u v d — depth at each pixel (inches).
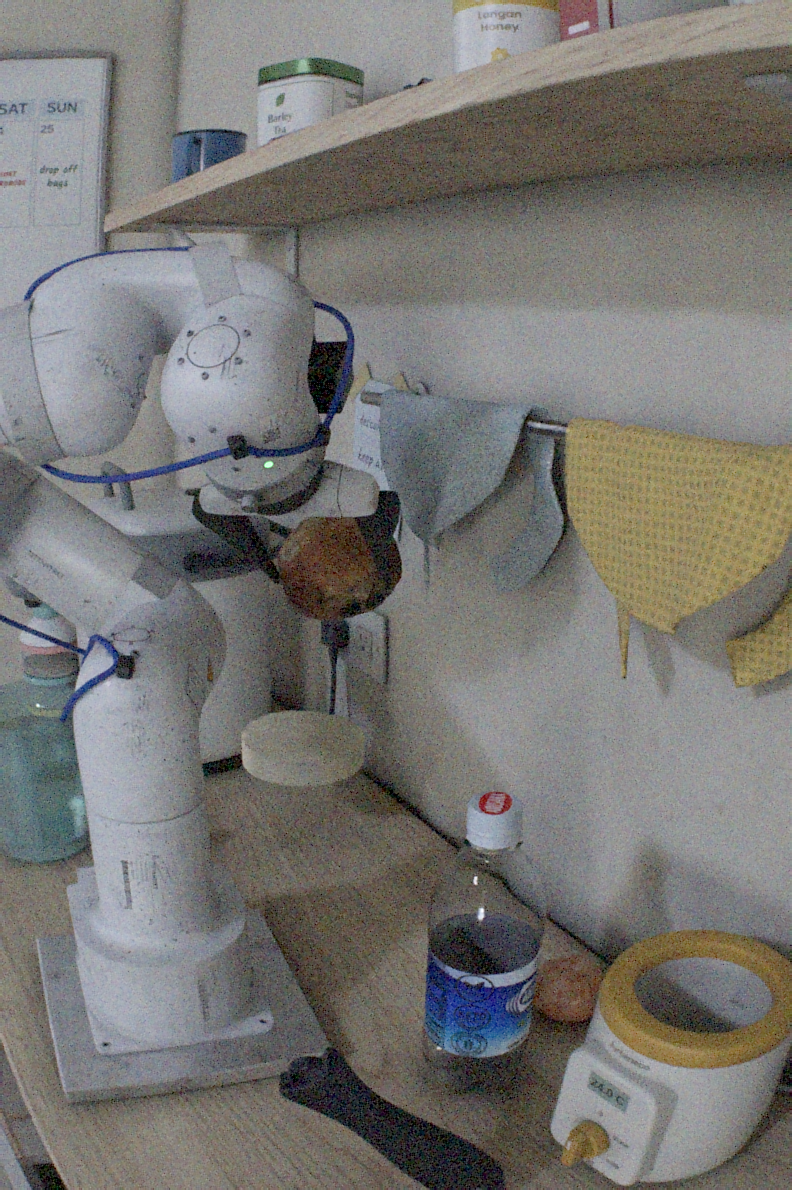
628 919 27.91
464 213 31.22
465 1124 21.29
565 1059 23.70
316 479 23.72
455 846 36.52
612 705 27.84
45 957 26.60
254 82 44.91
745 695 23.25
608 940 28.83
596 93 15.66
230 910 25.23
